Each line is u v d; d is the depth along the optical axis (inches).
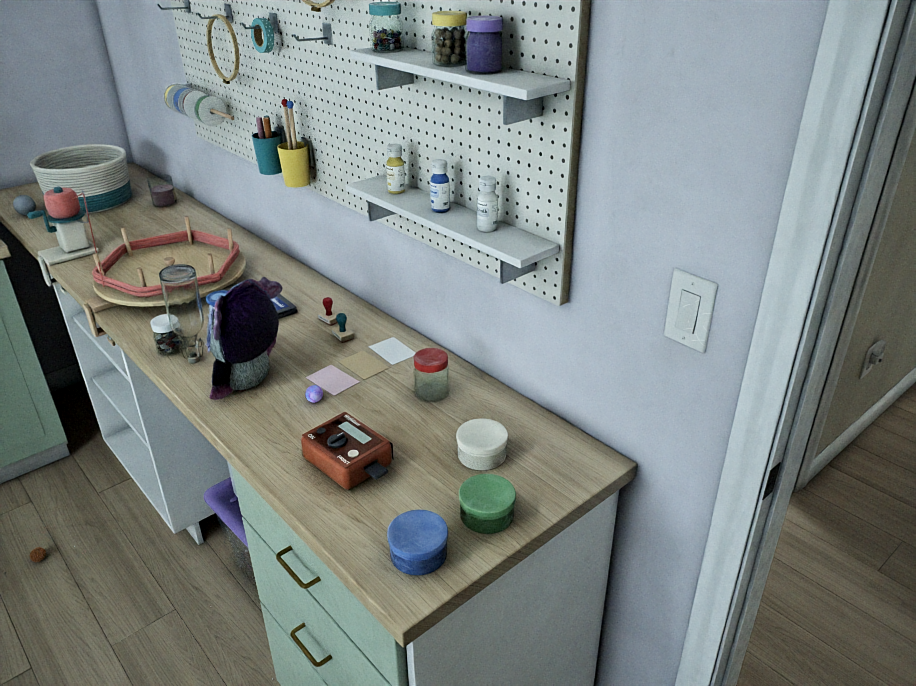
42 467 105.46
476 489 48.60
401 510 49.74
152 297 73.12
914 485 100.56
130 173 111.65
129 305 72.56
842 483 100.99
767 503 47.46
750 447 45.21
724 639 53.38
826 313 40.58
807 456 96.60
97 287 75.11
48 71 104.48
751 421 44.35
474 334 63.61
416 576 44.90
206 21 78.97
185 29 83.54
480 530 47.69
